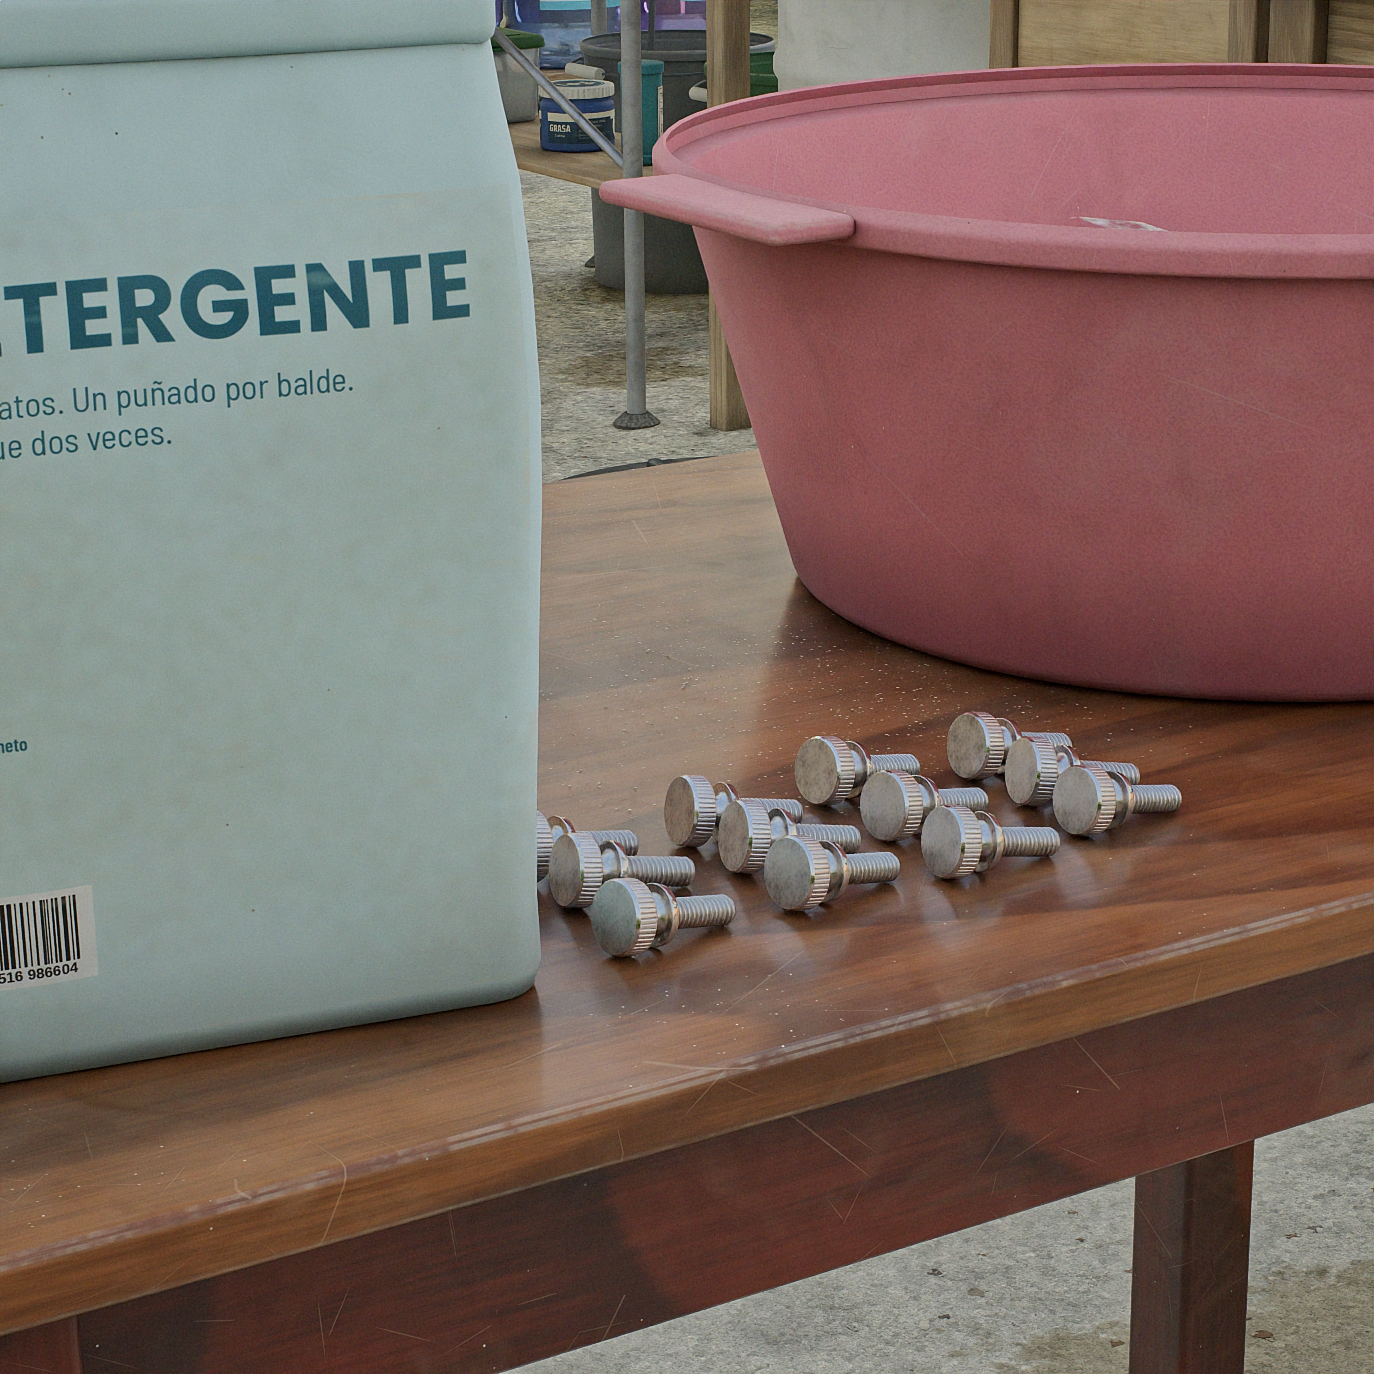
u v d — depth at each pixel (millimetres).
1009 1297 1897
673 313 4772
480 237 706
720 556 1136
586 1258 762
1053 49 3318
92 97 679
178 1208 660
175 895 718
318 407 698
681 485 1234
